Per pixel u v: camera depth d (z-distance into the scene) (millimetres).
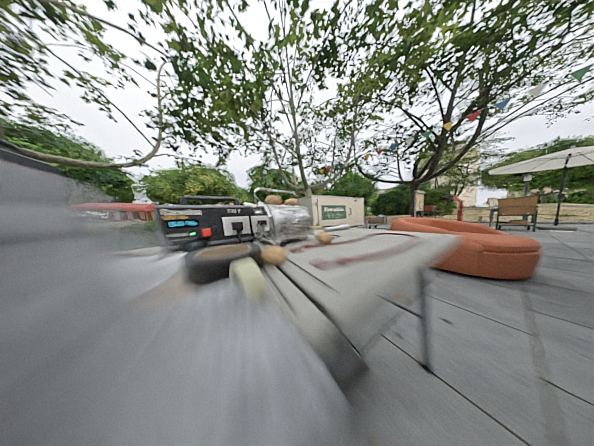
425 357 469
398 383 445
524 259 930
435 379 450
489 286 961
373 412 383
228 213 420
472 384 433
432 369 467
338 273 183
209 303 113
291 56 3003
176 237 356
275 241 344
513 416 363
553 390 409
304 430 71
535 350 524
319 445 303
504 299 820
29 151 2708
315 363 89
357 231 601
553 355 504
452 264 1122
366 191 22149
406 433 344
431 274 1183
